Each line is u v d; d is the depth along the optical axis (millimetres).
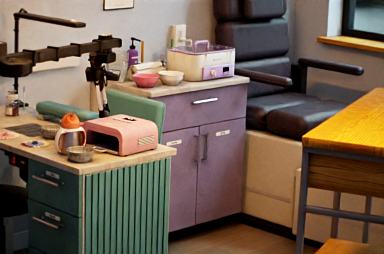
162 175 4099
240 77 5397
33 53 3679
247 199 5619
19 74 3459
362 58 5984
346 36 6198
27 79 4941
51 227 3969
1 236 4474
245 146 5576
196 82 5210
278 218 5479
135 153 4036
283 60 5930
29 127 4396
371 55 5936
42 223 4007
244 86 5399
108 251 3967
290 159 5364
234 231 5508
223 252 5180
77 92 5181
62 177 3873
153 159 4050
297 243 3563
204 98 5199
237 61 5700
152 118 4634
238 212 5562
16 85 4759
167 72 5184
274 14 5770
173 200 5181
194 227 5428
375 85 5946
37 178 3924
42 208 3993
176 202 5199
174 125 5083
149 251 4129
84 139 4027
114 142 4160
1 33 4780
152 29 5465
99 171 3865
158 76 5037
